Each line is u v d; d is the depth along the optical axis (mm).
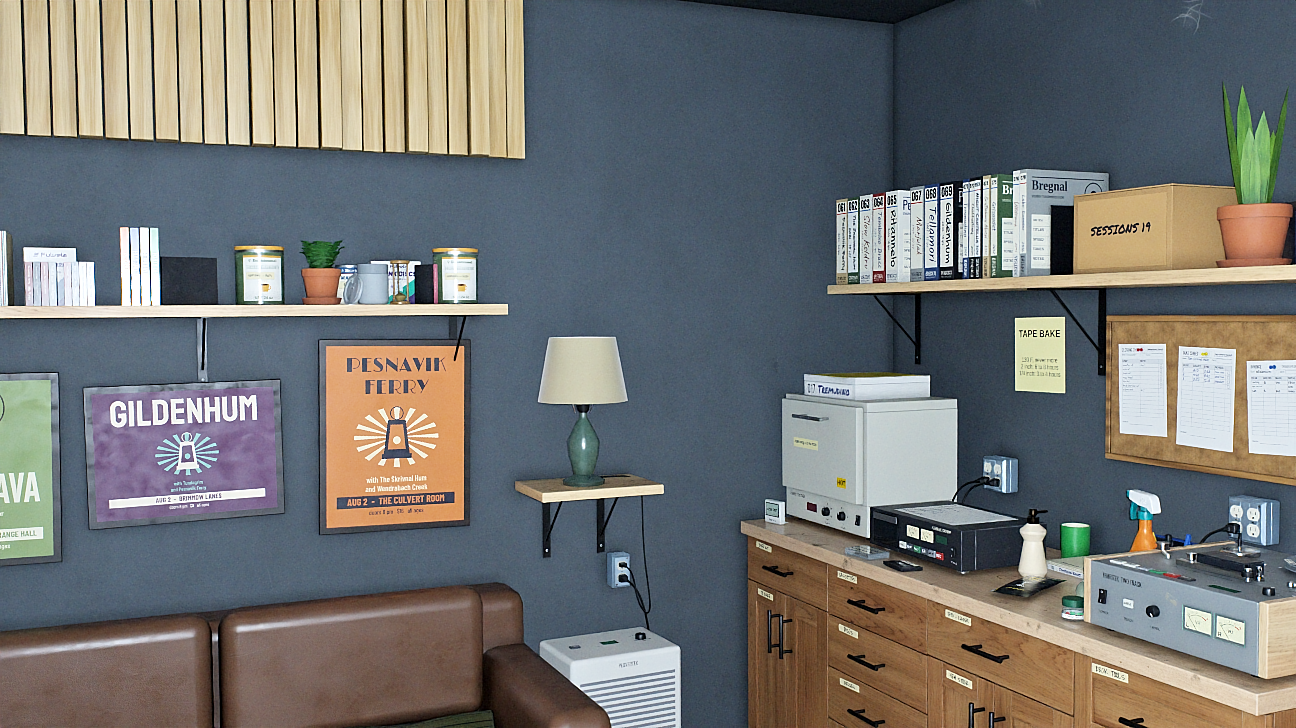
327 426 3387
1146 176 3123
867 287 3786
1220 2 2899
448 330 3536
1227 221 2612
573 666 3313
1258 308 2822
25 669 2799
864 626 3324
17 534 3079
